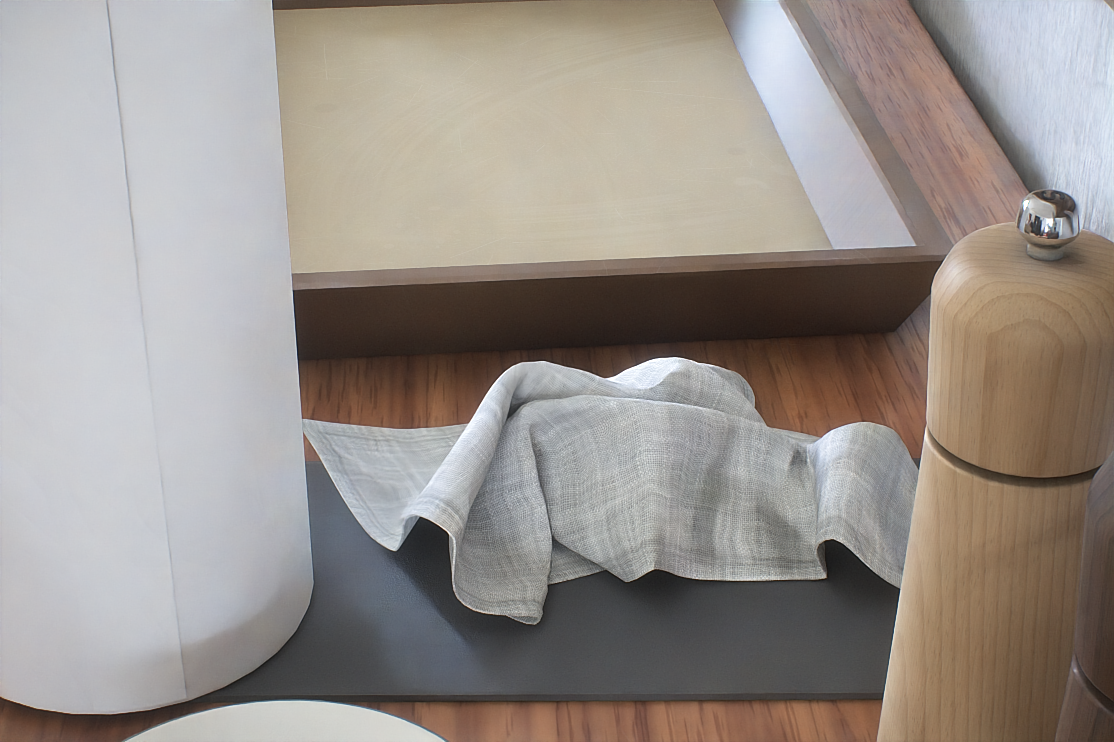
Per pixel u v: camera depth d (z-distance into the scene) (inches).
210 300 20.76
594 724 22.52
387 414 28.45
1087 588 15.18
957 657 18.98
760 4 39.94
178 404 20.98
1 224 19.57
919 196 30.99
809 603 24.32
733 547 24.87
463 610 24.23
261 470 22.21
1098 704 15.36
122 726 22.52
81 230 19.65
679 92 38.19
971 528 18.37
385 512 25.75
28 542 21.39
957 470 18.29
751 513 25.10
